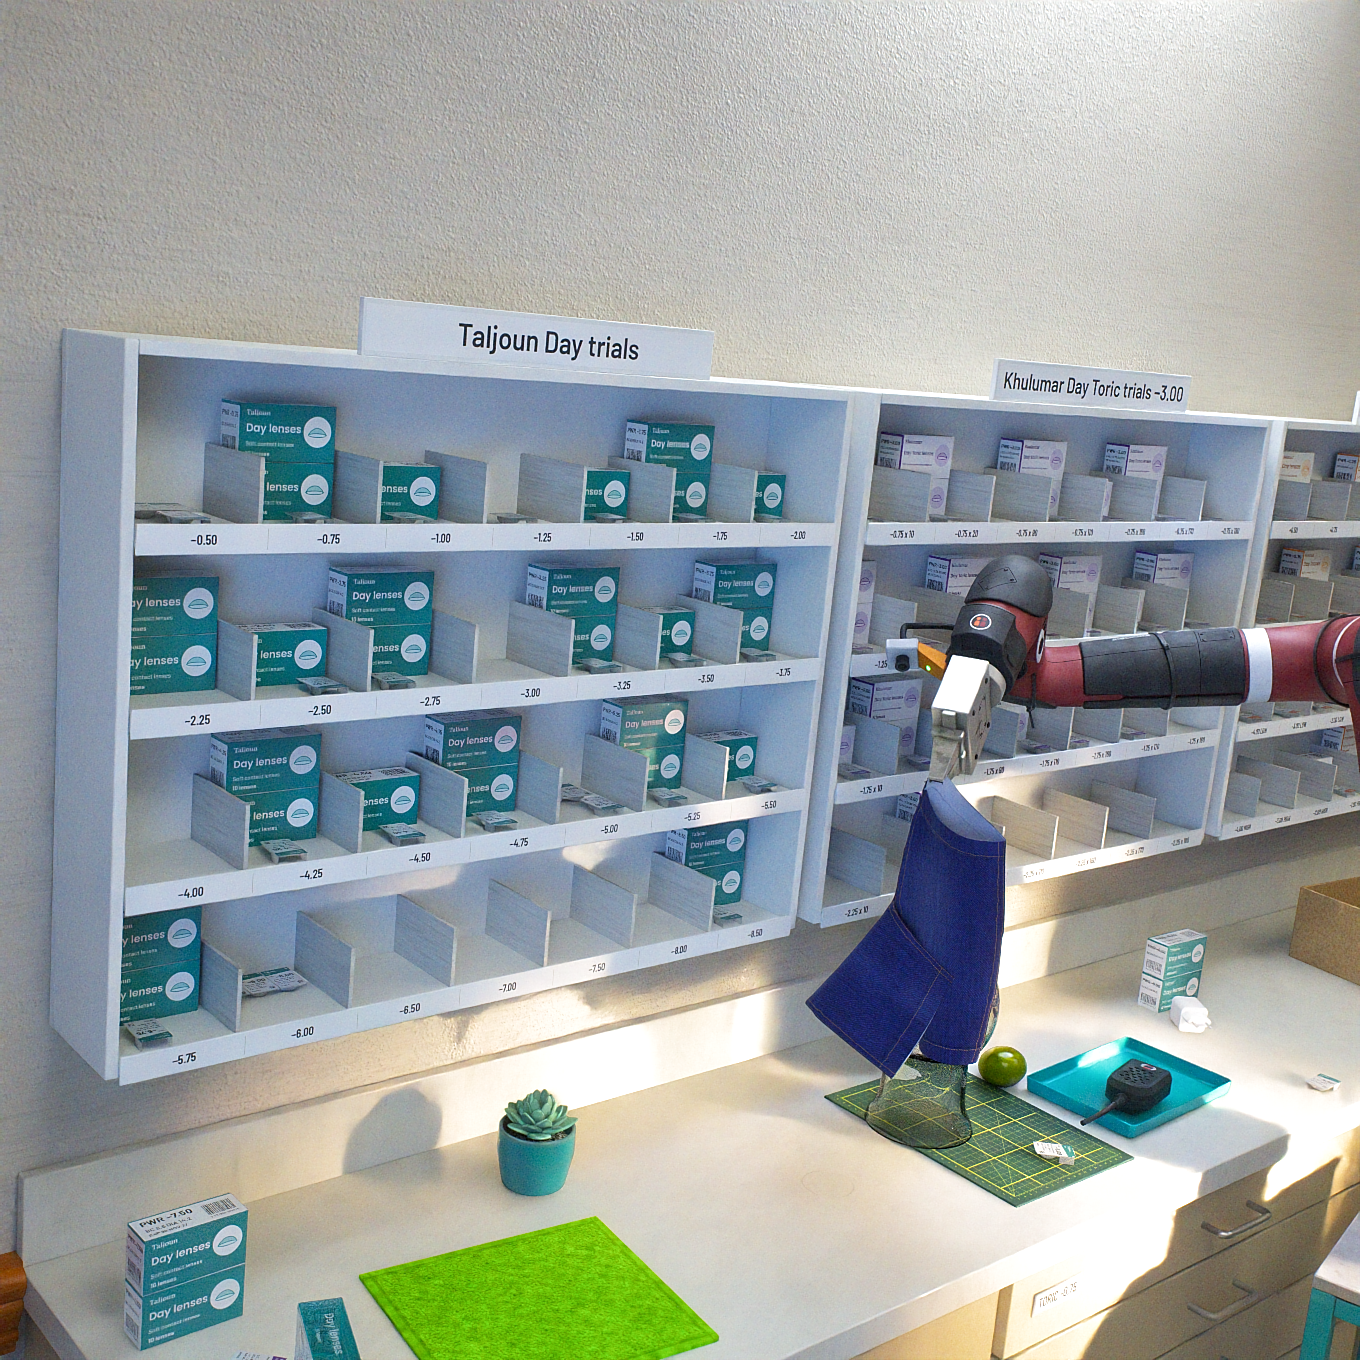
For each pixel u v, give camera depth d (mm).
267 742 1558
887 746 2057
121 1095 1608
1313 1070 2293
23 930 1509
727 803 1854
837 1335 1579
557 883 1887
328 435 1531
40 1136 1564
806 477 1901
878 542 1921
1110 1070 2222
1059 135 2178
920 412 2105
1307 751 2925
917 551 2158
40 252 1393
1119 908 2637
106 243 1426
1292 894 2989
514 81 1645
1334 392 2749
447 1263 1623
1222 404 2550
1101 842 2377
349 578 1576
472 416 1682
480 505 1585
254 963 1656
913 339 2085
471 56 1609
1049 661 2001
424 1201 1739
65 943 1498
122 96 1409
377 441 1619
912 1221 1792
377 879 1728
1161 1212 1928
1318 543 2797
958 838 1701
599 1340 1524
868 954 1808
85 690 1426
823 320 1980
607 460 1803
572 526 1634
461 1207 1734
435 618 1659
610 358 1629
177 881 1444
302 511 1530
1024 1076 2182
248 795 1557
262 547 1427
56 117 1379
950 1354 1740
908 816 2207
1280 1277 2202
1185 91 2326
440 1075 1830
